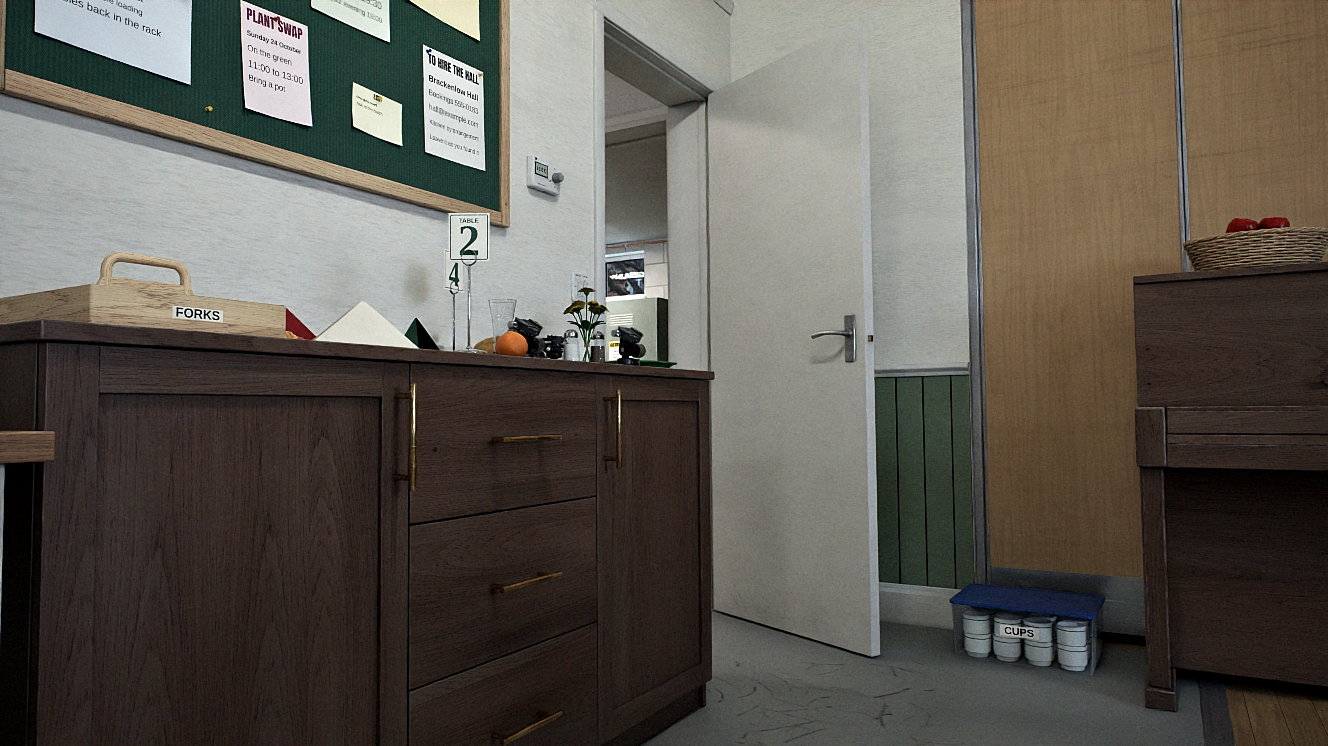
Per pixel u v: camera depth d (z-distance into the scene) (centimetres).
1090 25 293.6
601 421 185.9
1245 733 204.4
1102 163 290.2
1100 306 288.9
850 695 234.1
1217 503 235.7
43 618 93.4
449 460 146.5
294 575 121.0
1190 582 238.3
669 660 209.0
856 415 274.5
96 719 98.3
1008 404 302.6
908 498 313.9
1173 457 220.0
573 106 261.5
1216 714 216.3
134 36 148.4
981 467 303.9
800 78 298.8
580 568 177.7
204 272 159.5
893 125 322.3
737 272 325.1
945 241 311.1
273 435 118.8
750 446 317.0
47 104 137.0
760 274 314.2
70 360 96.5
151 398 104.8
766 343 310.8
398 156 199.1
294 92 175.3
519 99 239.5
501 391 158.4
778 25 347.8
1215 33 275.0
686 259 349.7
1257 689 236.1
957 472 305.4
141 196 150.1
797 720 215.5
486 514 154.0
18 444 82.6
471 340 220.0
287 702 119.4
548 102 250.9
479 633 151.4
